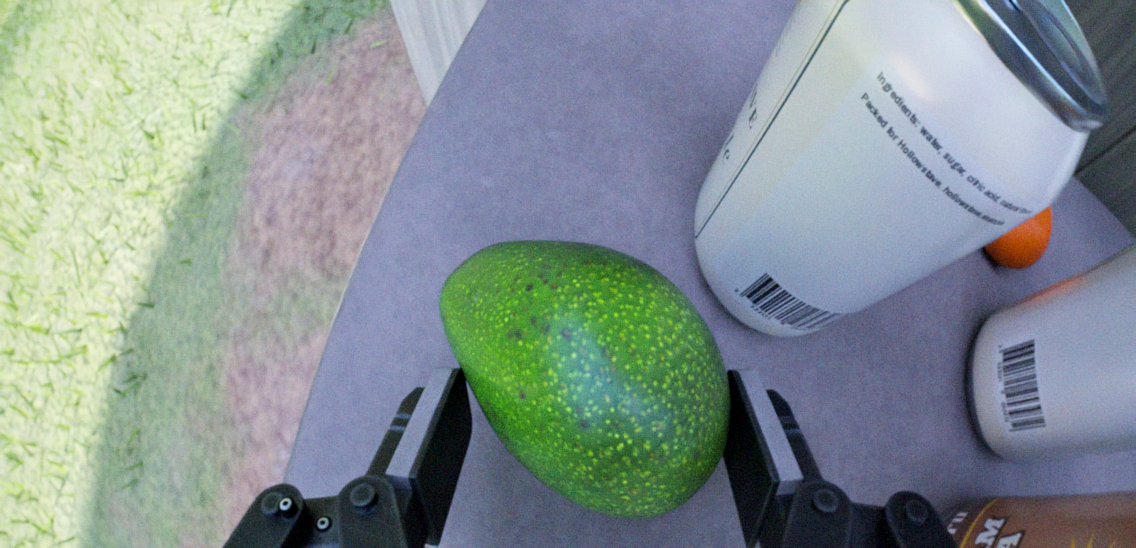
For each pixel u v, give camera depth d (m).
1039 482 0.123
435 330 0.143
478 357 0.098
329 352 0.140
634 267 0.098
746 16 0.196
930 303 0.151
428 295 0.147
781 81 0.079
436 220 0.155
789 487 0.073
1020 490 0.123
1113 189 0.192
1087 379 0.074
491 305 0.100
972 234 0.057
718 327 0.146
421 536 0.080
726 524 0.126
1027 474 0.125
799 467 0.079
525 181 0.161
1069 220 0.173
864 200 0.067
